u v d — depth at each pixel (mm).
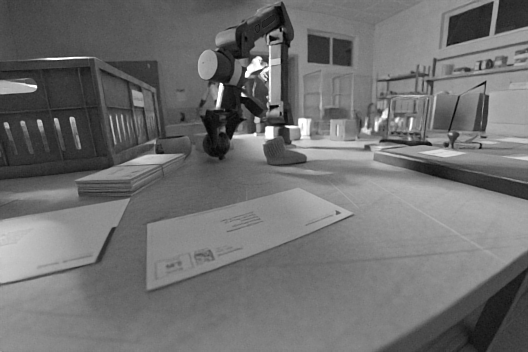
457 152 452
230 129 569
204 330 108
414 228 199
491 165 331
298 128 919
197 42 3434
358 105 4891
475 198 259
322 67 4333
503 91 954
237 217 238
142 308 120
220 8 3402
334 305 121
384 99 4211
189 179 393
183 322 112
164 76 3405
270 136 920
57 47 2765
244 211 253
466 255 154
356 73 4650
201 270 153
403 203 258
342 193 301
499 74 2563
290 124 684
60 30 2722
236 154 630
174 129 867
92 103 461
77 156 480
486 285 129
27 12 2521
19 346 91
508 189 261
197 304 125
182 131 876
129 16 2988
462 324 588
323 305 122
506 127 999
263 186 343
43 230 205
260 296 131
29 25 2570
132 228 217
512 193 257
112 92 537
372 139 902
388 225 209
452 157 402
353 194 296
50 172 460
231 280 146
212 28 3451
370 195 289
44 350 91
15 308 113
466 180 312
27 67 393
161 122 3149
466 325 583
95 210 258
